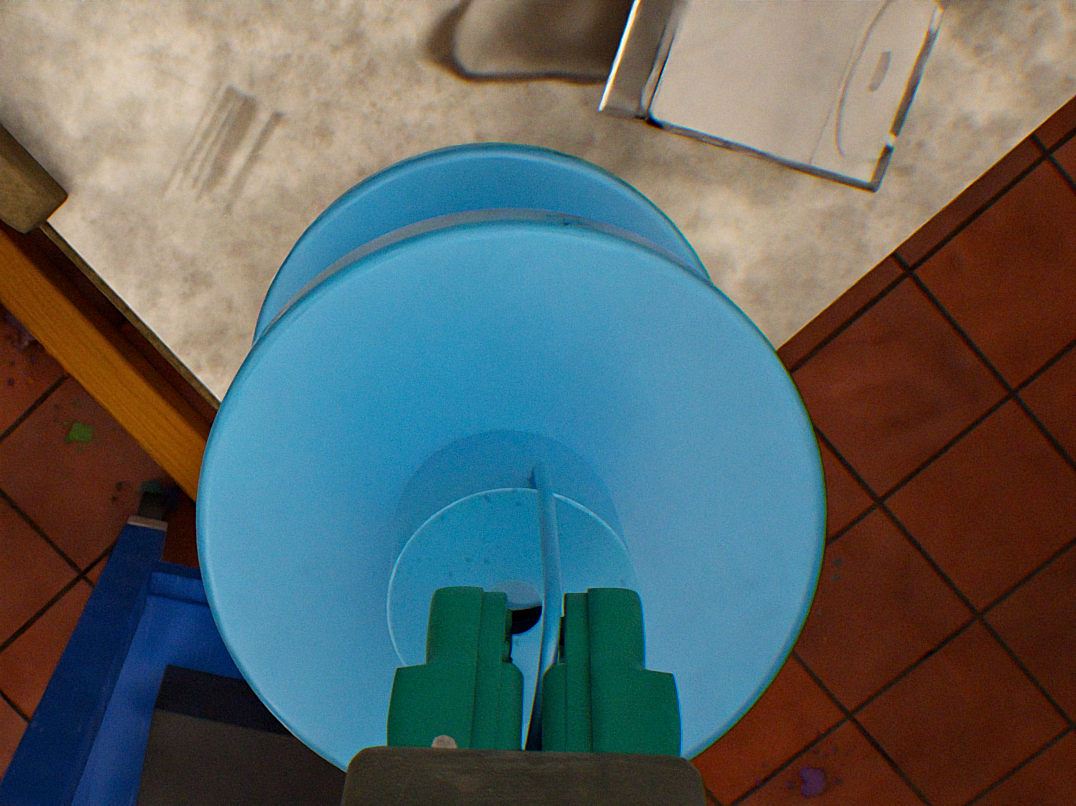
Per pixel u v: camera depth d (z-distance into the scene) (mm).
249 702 1323
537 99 573
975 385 1447
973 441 1461
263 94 584
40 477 1575
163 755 1287
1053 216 1401
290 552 321
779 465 300
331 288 305
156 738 1284
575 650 216
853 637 1523
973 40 550
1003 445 1458
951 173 563
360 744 330
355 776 145
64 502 1579
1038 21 546
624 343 298
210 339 610
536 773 141
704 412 299
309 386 310
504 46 570
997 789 1546
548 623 221
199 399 1536
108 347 1457
